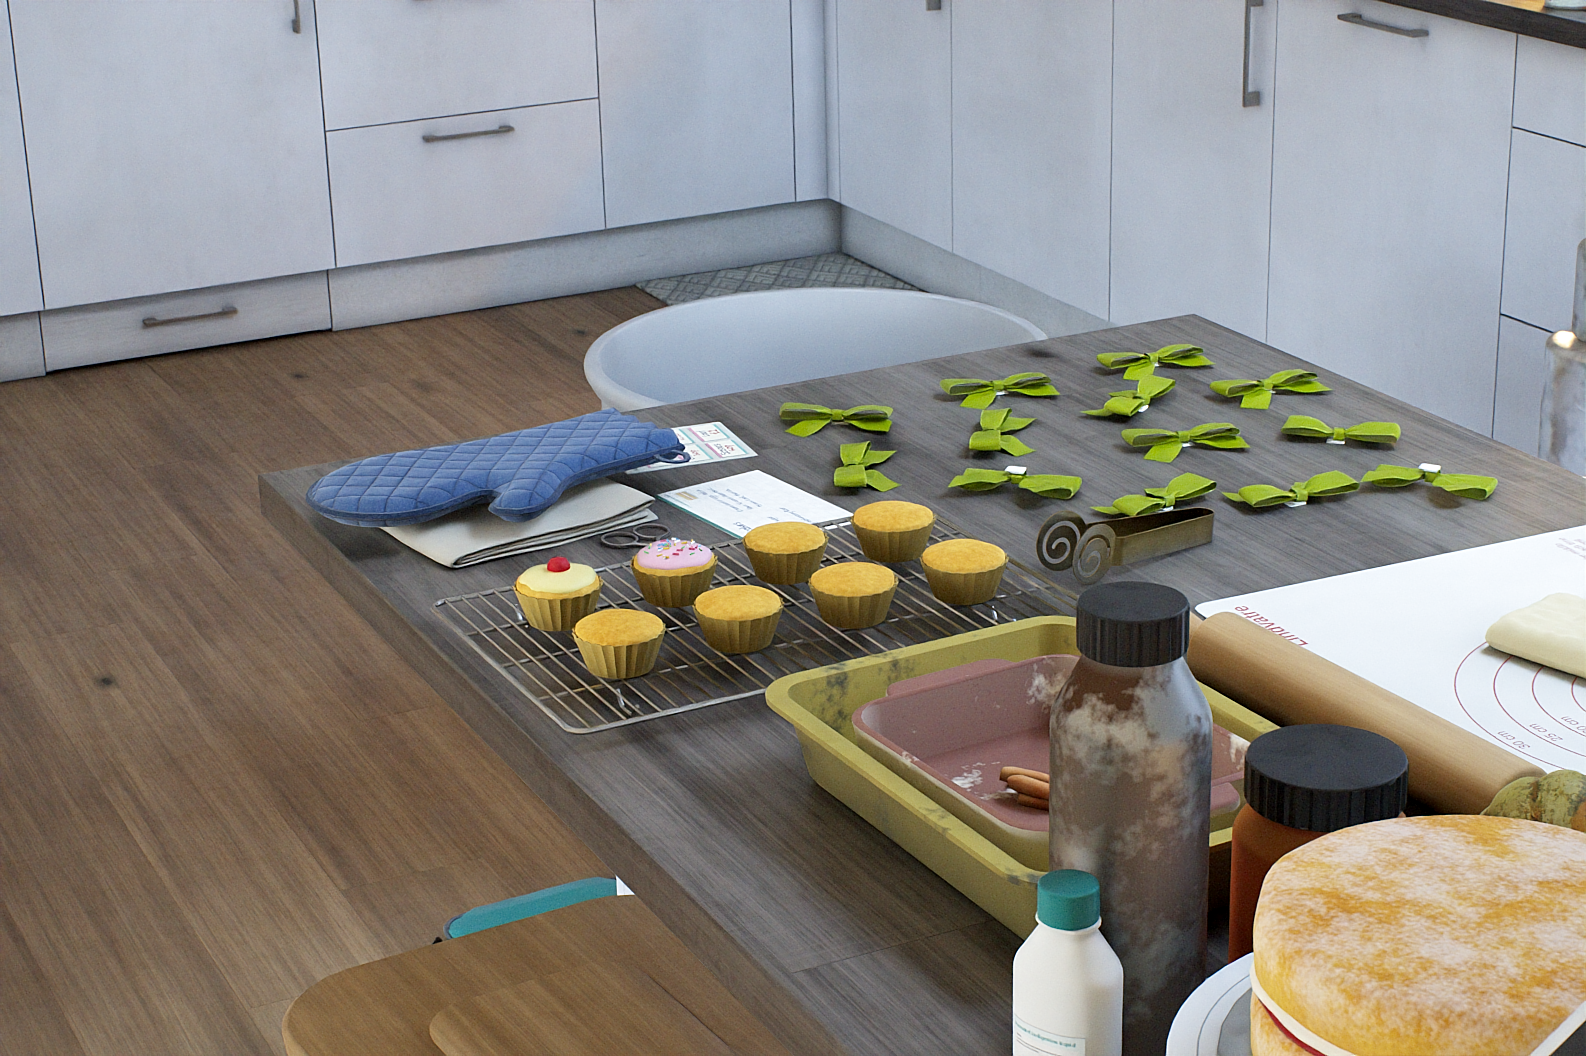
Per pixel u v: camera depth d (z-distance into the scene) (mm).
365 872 3699
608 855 1762
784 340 3641
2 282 5643
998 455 2369
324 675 4312
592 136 6108
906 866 1679
